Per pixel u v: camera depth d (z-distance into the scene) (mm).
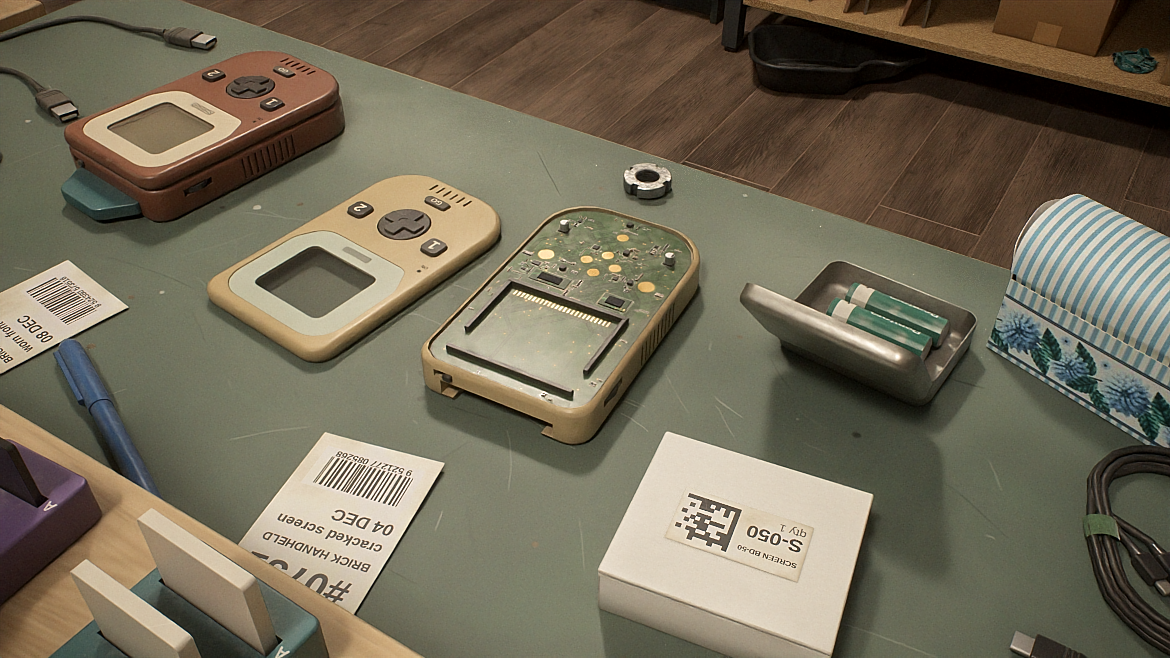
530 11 2583
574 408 431
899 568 397
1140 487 429
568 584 390
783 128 2152
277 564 394
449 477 429
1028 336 471
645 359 479
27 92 676
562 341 466
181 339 494
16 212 573
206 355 485
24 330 495
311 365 481
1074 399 466
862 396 468
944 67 2366
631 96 2253
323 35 2467
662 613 367
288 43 736
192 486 425
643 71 2343
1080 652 370
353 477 427
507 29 2503
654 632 374
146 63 710
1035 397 469
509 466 434
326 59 718
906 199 1953
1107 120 2184
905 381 410
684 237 525
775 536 378
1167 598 388
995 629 377
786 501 391
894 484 429
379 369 479
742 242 558
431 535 407
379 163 616
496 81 2300
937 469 435
